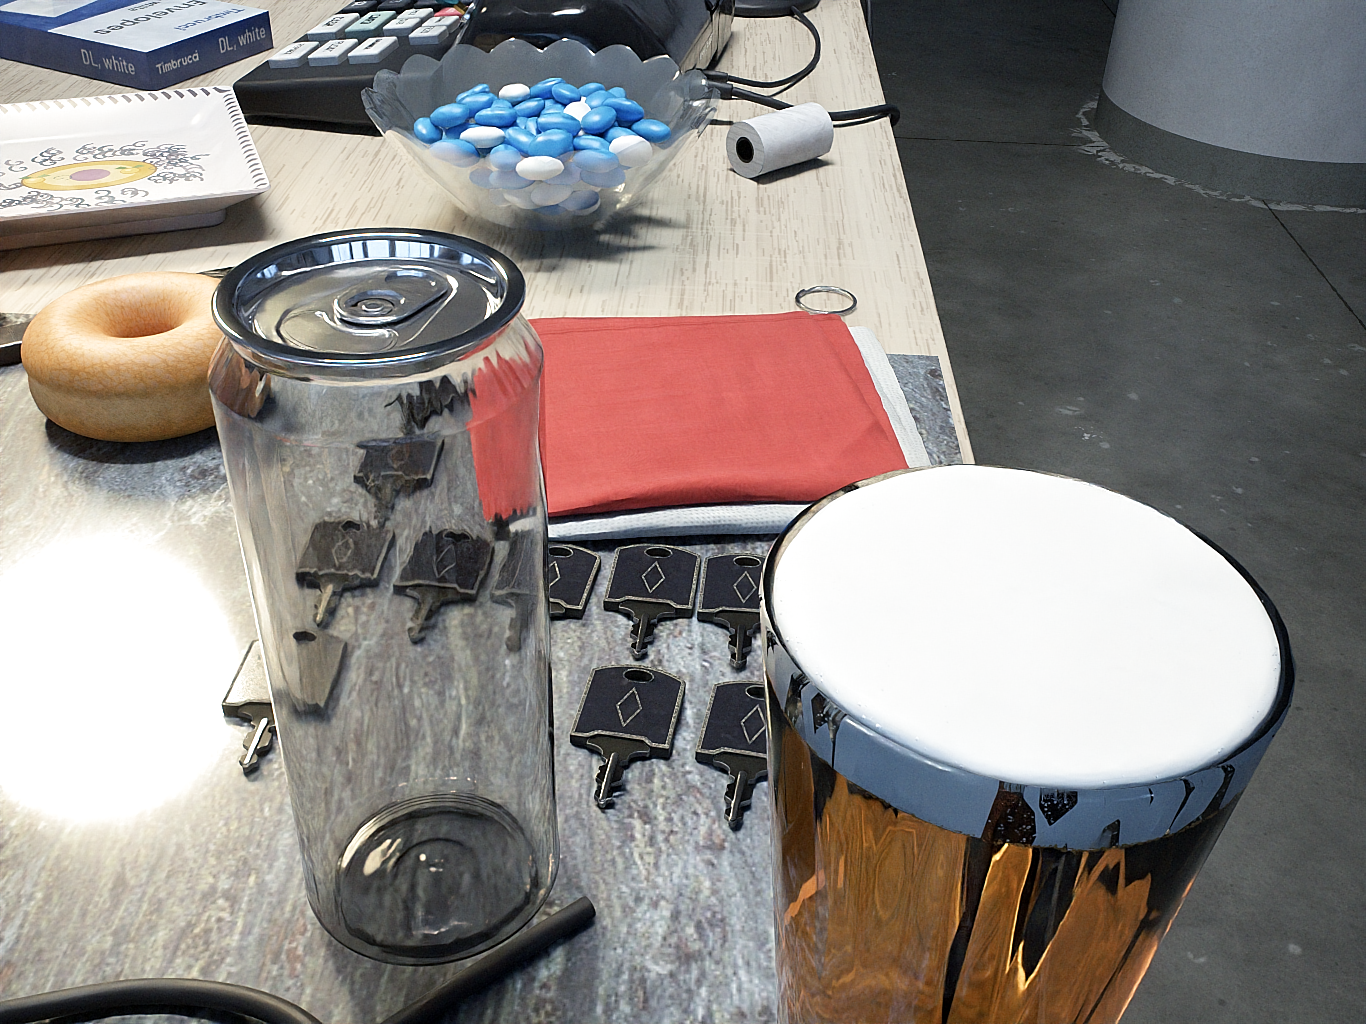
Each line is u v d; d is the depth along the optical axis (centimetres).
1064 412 246.6
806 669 21.2
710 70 89.5
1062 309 281.1
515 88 71.2
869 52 100.1
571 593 45.8
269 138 81.8
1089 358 263.9
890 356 61.2
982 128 370.9
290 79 82.0
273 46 96.4
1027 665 21.2
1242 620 22.3
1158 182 341.9
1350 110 320.2
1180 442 239.2
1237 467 233.1
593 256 69.4
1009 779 19.4
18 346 57.8
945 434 55.8
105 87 88.4
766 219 74.0
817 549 23.8
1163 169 346.5
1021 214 322.0
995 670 21.1
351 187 75.9
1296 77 318.5
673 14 84.1
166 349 51.5
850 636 21.6
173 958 34.0
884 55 423.6
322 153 80.0
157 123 79.1
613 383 56.7
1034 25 457.1
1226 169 335.5
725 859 37.2
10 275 65.6
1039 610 22.3
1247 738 20.3
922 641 21.6
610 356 58.6
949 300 282.9
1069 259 301.7
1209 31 324.6
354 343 25.6
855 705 20.4
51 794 38.3
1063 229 315.4
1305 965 149.5
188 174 73.6
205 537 48.4
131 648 43.5
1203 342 270.9
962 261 299.1
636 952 34.6
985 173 343.2
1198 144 337.1
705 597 45.9
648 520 48.5
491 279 27.7
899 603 22.4
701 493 49.1
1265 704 20.7
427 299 26.9
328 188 75.7
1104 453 235.5
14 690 41.7
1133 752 19.7
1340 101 319.2
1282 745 177.7
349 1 107.0
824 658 21.2
